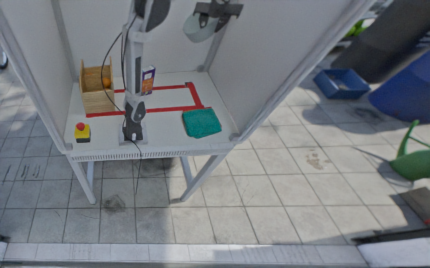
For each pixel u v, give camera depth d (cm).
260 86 61.4
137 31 41.4
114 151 73.8
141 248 120.4
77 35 83.5
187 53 90.8
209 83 91.5
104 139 77.3
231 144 70.6
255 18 62.5
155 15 38.6
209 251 116.0
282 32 52.5
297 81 48.2
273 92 53.4
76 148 76.0
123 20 78.6
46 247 125.9
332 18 40.3
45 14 65.1
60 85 79.1
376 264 101.7
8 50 41.0
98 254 120.7
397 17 153.0
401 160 130.4
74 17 77.6
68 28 81.1
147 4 37.4
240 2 69.6
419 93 143.6
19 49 42.3
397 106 155.1
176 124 78.4
